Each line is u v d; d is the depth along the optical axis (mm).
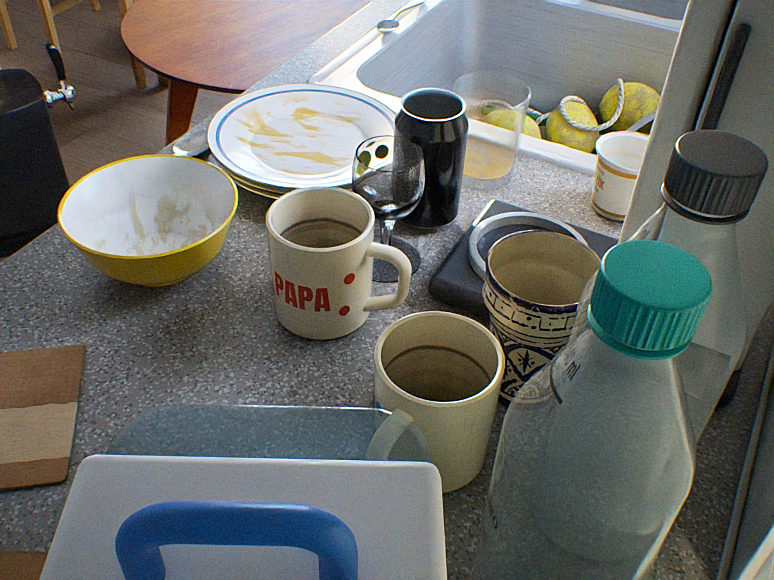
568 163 832
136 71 2733
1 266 691
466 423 482
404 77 1102
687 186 341
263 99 854
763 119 464
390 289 683
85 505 221
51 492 525
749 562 446
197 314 654
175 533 184
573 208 779
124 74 2851
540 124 1215
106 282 679
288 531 185
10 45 2956
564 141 1124
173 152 832
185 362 614
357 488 228
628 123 1116
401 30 1065
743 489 537
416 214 727
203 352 622
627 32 1129
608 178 739
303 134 825
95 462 232
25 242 2067
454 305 670
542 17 1175
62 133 2547
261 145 805
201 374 605
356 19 1092
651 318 272
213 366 612
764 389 605
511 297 504
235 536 185
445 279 656
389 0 1144
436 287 657
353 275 597
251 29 2062
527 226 713
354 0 2221
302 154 796
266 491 226
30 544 497
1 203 1971
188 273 648
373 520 220
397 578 208
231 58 1938
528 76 1236
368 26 1076
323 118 851
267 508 187
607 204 757
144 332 637
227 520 185
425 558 212
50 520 510
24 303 657
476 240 679
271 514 186
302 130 830
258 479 229
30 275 683
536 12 1176
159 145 2511
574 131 1119
